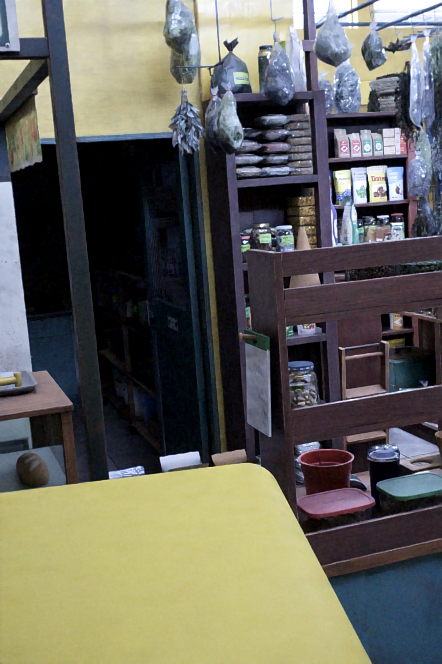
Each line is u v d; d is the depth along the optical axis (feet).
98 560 4.094
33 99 8.048
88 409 6.386
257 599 3.567
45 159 25.978
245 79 12.855
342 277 14.346
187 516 4.540
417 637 7.699
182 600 3.619
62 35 5.977
